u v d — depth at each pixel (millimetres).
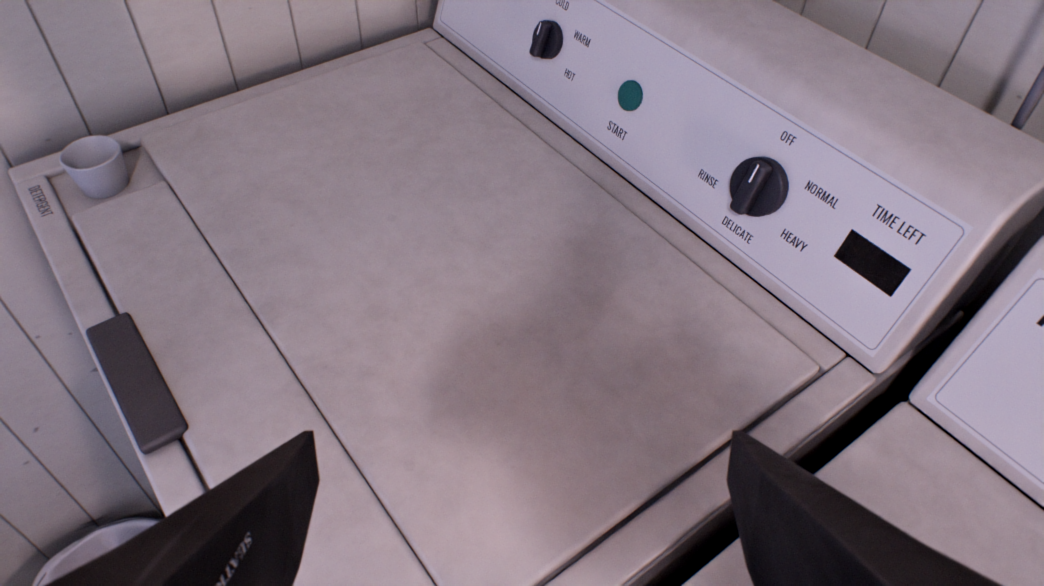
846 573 87
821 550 92
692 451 547
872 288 596
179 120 811
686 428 560
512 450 544
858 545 87
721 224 691
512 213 714
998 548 512
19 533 1101
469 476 529
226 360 590
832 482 542
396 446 543
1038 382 521
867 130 581
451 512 510
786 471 107
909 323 580
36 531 1119
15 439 990
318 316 622
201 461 531
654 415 567
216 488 102
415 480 525
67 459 1067
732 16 683
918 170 555
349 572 481
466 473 530
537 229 700
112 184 728
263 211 706
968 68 676
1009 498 538
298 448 116
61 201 731
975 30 657
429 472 530
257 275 651
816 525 93
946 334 690
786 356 608
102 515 1186
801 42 655
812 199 620
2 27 689
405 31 965
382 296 639
